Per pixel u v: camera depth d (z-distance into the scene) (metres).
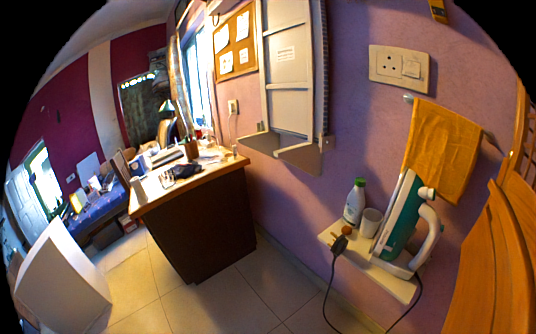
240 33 0.484
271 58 0.443
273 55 0.429
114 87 1.240
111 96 1.277
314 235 0.854
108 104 1.316
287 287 1.056
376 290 0.658
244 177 0.906
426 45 0.139
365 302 0.750
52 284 0.355
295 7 0.241
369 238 0.523
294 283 1.075
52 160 0.863
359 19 0.201
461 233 0.292
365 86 0.338
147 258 1.223
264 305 0.971
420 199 0.301
